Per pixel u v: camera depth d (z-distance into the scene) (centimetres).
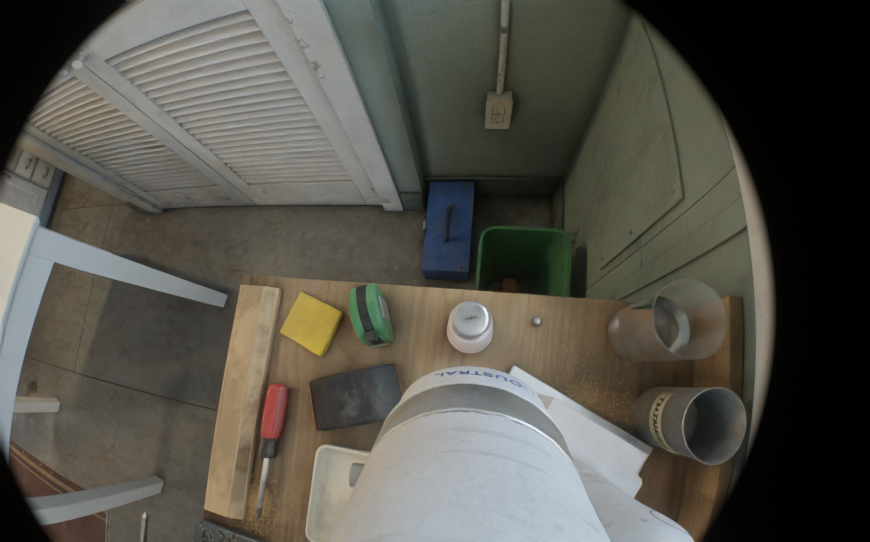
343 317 48.7
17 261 76.7
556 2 59.1
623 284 63.7
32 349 197.7
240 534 45.8
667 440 30.4
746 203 27.9
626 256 64.1
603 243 75.9
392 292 47.9
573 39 66.9
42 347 194.6
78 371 181.3
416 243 143.5
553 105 88.1
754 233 26.9
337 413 43.0
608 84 73.8
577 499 7.8
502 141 107.2
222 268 166.2
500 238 98.9
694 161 40.6
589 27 62.8
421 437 9.7
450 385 12.6
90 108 97.8
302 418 47.8
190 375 160.0
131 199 168.1
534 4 60.9
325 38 68.1
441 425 10.1
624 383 38.6
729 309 31.0
